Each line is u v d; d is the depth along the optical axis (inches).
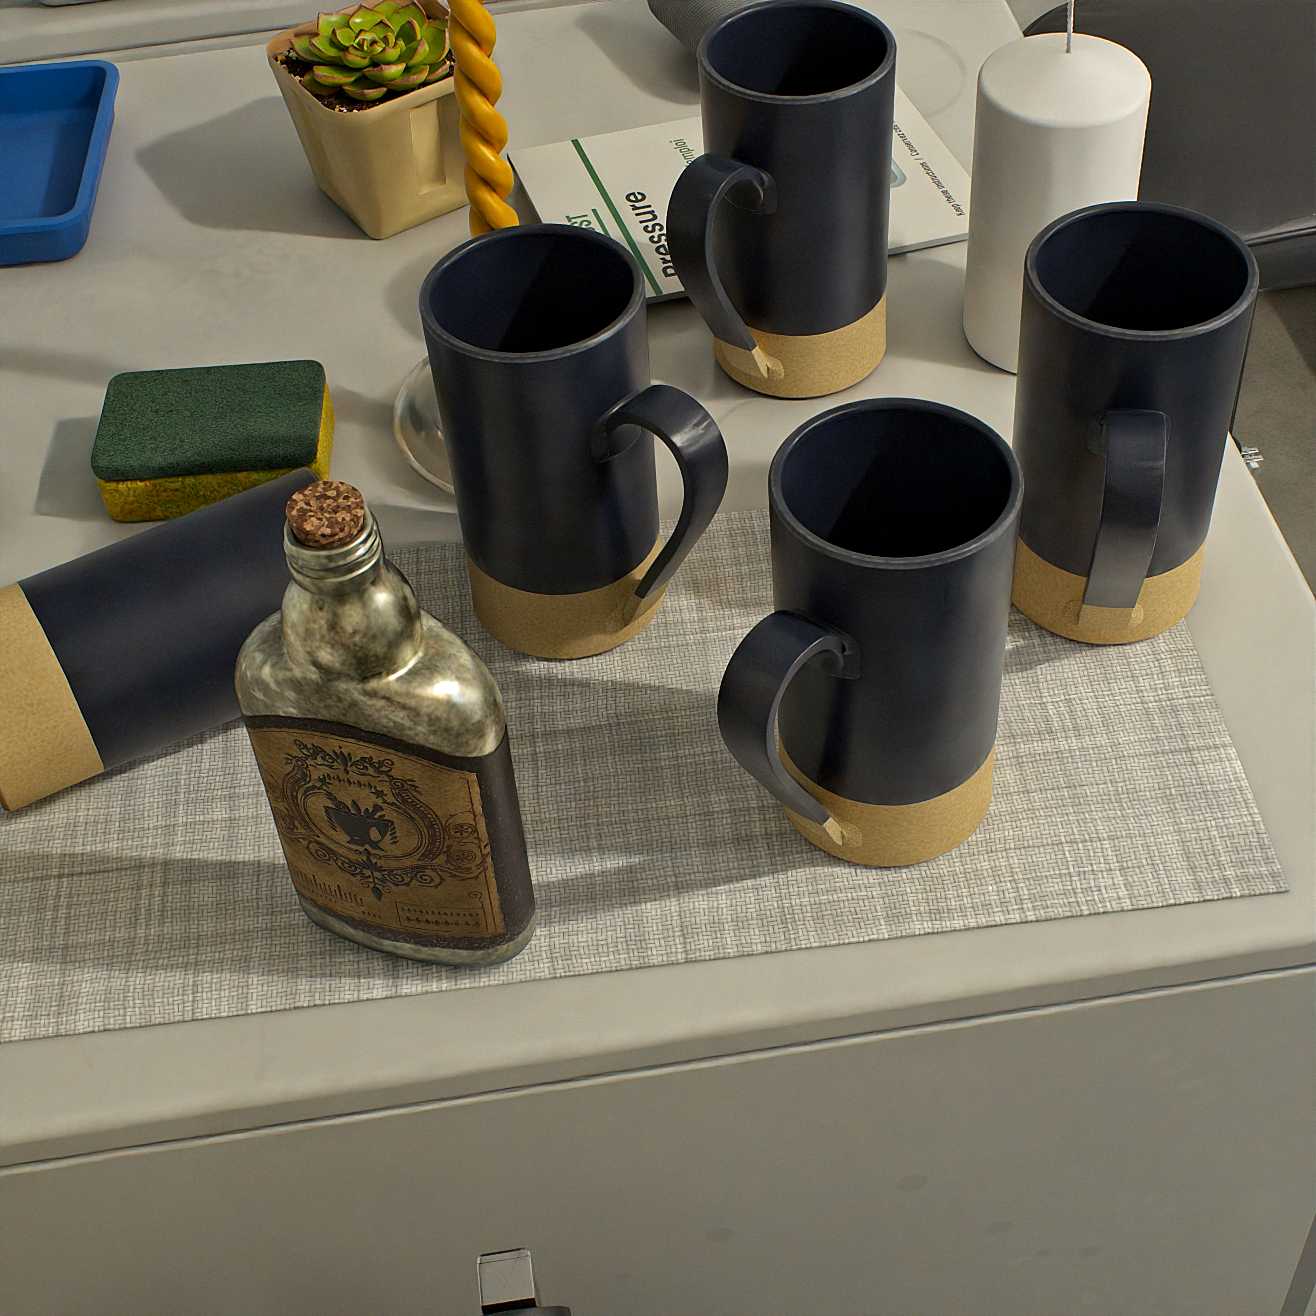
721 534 33.76
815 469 26.91
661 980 27.94
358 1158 28.45
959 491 27.16
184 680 29.44
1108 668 31.26
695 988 27.82
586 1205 30.25
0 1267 29.18
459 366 28.15
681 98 42.93
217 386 35.26
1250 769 29.85
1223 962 28.00
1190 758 29.96
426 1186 29.23
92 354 38.15
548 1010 27.72
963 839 29.00
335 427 36.30
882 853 28.63
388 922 27.34
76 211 39.29
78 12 46.87
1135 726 30.44
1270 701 30.71
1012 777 29.92
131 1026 27.87
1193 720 30.45
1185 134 53.13
